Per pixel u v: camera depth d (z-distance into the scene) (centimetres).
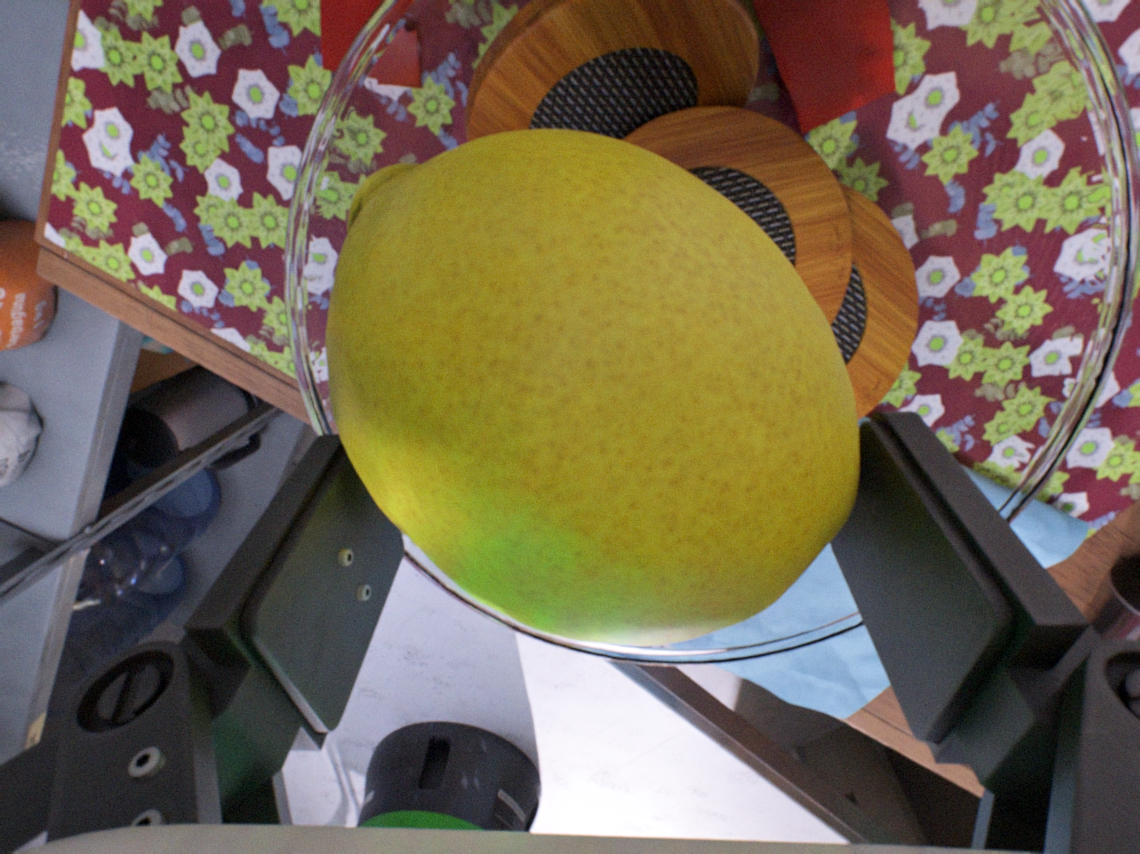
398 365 6.4
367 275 6.8
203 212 27.5
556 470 6.0
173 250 28.4
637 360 5.9
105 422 51.7
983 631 5.9
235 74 24.8
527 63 15.4
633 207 6.3
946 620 6.6
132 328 47.9
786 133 18.5
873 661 35.6
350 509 8.9
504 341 6.0
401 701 44.3
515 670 41.7
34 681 67.2
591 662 40.7
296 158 26.0
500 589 7.5
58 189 27.6
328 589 8.1
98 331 46.3
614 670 40.8
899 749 39.8
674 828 48.3
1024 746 5.7
